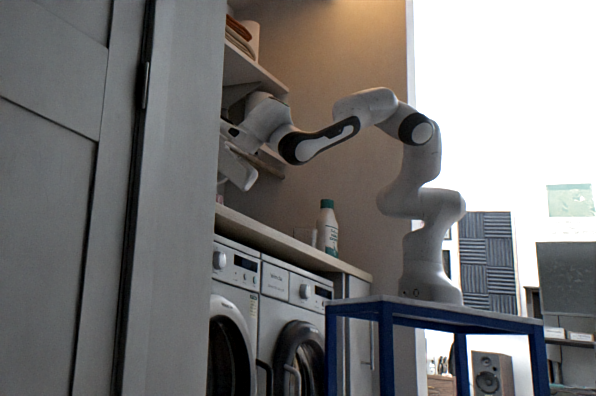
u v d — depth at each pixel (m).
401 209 2.469
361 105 2.270
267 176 3.431
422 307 2.205
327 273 2.866
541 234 6.615
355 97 2.292
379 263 3.009
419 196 2.453
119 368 1.454
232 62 3.239
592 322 6.223
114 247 1.499
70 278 1.398
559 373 6.104
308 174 3.310
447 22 4.809
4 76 1.313
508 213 6.779
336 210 3.182
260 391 2.301
